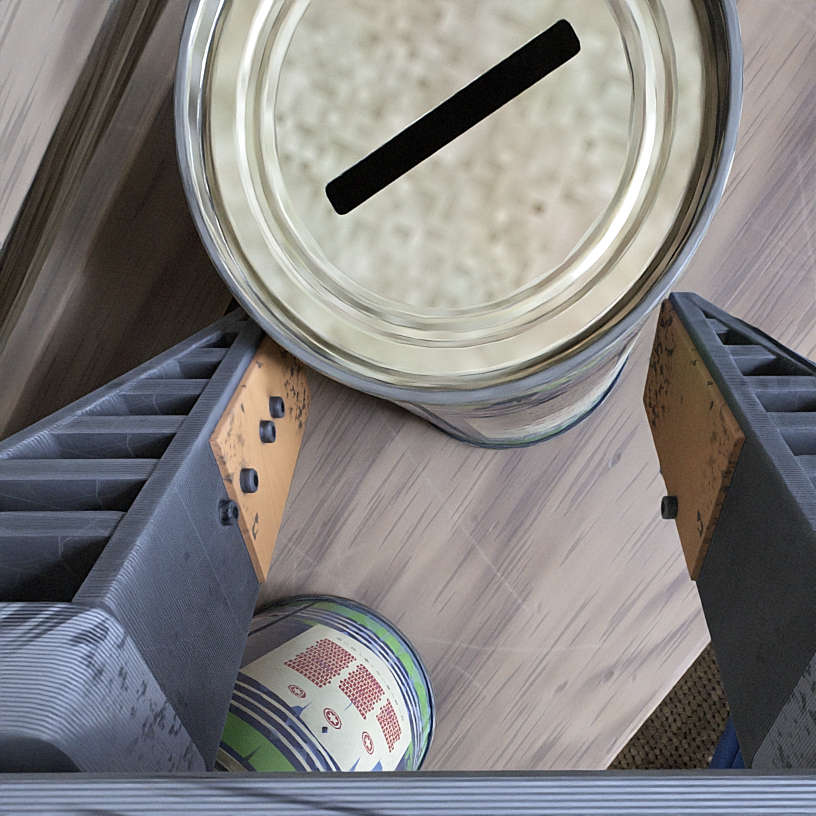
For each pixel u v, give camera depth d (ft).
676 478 0.327
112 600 0.185
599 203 0.269
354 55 0.272
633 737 3.311
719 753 2.625
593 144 0.266
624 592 0.611
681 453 0.319
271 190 0.281
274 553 0.643
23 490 0.231
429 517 0.621
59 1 0.308
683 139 0.260
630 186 0.265
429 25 0.267
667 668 0.616
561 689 0.630
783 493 0.221
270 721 0.372
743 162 0.552
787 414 0.256
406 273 0.281
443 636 0.635
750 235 0.559
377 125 0.274
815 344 0.565
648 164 0.265
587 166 0.268
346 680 0.480
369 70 0.272
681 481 0.319
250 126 0.280
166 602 0.216
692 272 0.568
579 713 0.631
